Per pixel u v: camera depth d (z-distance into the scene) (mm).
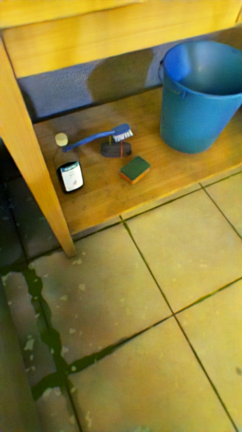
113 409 701
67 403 704
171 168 867
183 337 794
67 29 291
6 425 516
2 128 347
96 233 958
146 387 728
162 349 776
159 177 847
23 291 847
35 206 1007
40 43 291
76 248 927
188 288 869
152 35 344
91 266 896
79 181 765
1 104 318
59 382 727
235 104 704
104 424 685
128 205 790
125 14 306
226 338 797
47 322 803
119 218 993
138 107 1014
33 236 944
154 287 867
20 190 1042
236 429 688
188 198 1048
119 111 999
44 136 921
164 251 932
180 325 811
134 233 963
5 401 551
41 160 431
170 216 1004
